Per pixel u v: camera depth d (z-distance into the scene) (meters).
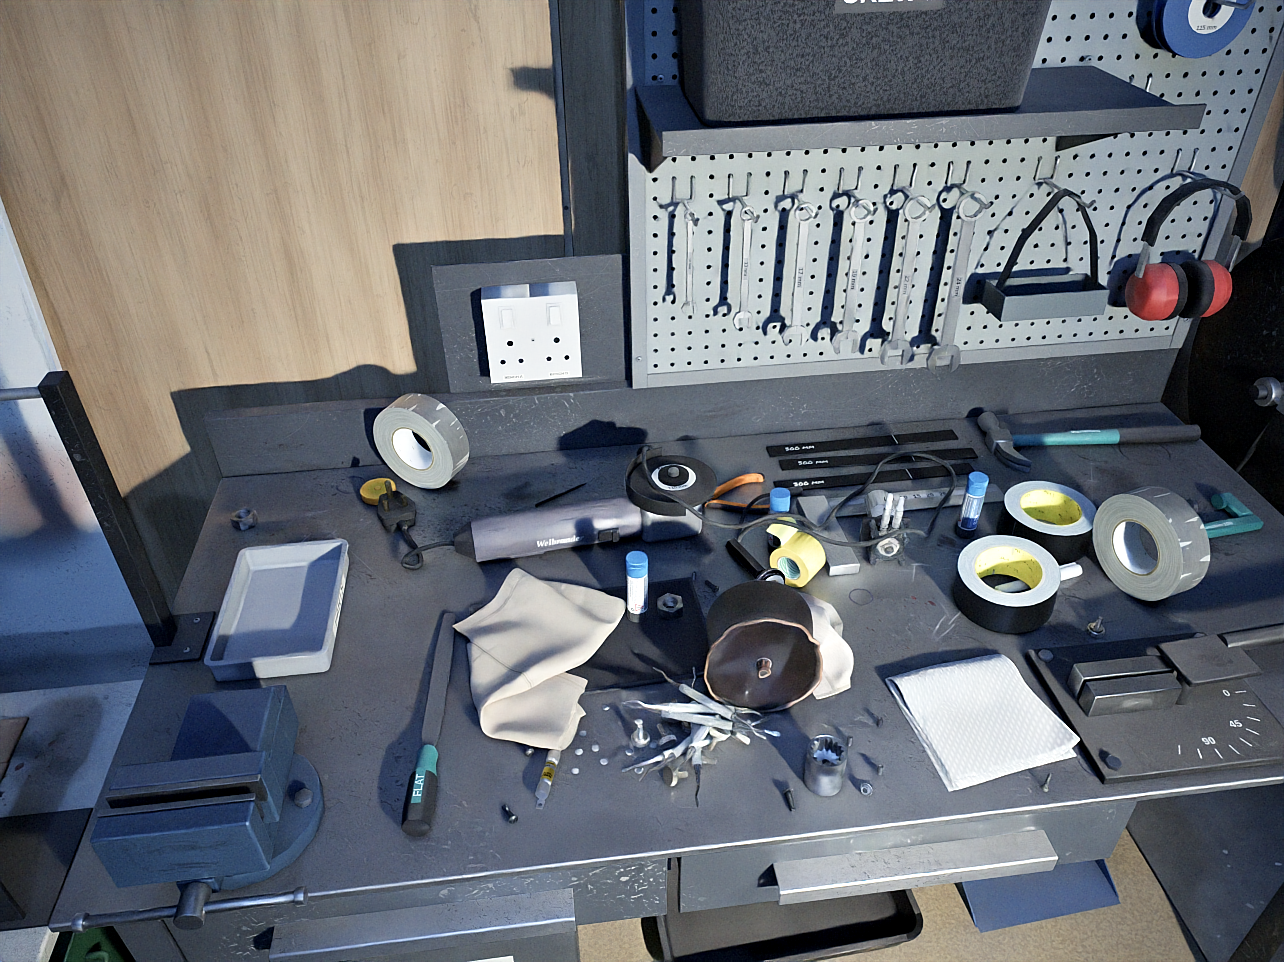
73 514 1.522
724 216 1.282
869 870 1.000
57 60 1.250
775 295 1.391
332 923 0.960
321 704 1.071
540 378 1.374
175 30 1.248
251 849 0.792
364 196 1.392
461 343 1.371
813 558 1.192
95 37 1.241
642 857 0.918
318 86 1.305
